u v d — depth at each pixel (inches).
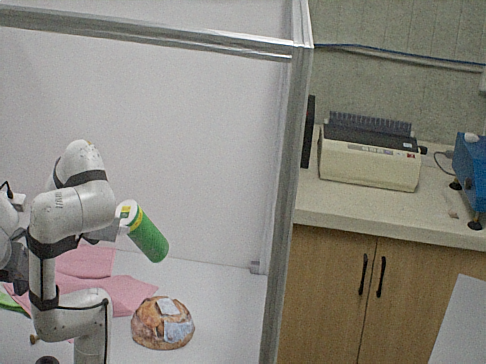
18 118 92.52
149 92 90.89
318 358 104.83
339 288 101.32
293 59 51.60
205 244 96.74
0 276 63.29
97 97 91.32
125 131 92.52
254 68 89.49
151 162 93.62
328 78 118.97
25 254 64.07
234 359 79.84
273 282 57.13
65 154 59.40
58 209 55.96
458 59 116.56
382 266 98.56
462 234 96.69
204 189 94.44
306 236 99.35
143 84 90.61
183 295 89.77
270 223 94.23
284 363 105.44
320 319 102.94
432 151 120.69
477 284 88.05
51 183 62.00
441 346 75.48
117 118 92.04
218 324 85.31
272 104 90.75
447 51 116.31
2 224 59.04
